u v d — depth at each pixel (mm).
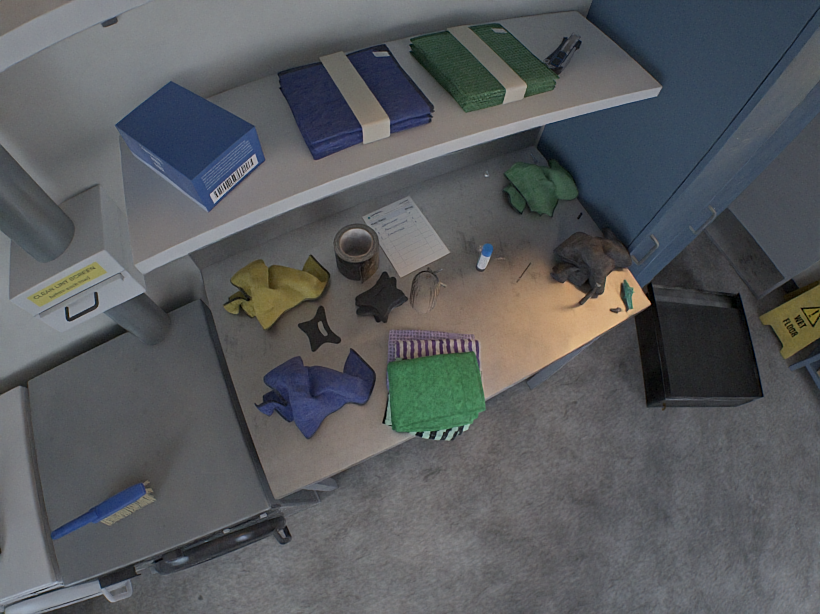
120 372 991
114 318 861
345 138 593
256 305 945
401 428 878
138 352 1014
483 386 932
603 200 1103
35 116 524
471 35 697
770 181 1701
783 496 1628
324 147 587
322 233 1100
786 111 685
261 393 932
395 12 686
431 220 1121
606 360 1919
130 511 859
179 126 544
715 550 1549
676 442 1758
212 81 650
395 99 610
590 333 1001
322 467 872
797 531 1552
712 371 1705
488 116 651
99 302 735
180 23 535
